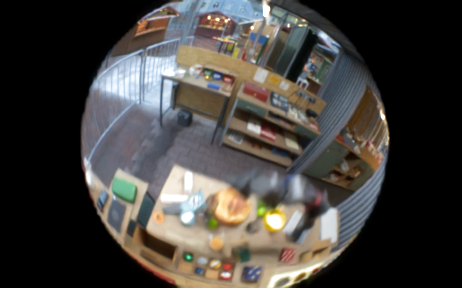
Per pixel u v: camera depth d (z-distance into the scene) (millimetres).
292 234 713
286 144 2074
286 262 578
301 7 660
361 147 1773
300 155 2054
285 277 250
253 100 1650
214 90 1621
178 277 331
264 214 739
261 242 661
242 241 631
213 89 1630
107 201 404
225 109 2292
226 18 8094
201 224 651
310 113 1949
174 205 640
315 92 5319
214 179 1851
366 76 920
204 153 2079
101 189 425
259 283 238
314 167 2172
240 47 9524
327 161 2033
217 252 566
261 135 1993
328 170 2162
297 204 362
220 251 574
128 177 848
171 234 545
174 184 752
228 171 2002
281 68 2491
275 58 2907
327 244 584
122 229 365
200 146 2142
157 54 4415
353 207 863
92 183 359
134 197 737
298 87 1873
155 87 2815
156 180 1562
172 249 501
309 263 297
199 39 8328
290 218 812
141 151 1732
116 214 392
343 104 1506
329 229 778
